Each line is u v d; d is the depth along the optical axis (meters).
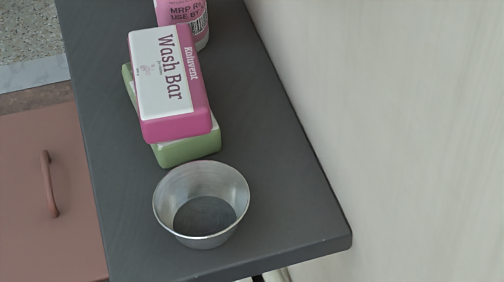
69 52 0.771
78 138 1.434
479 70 0.338
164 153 0.641
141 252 0.604
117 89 0.732
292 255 0.606
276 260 0.605
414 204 0.458
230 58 0.757
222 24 0.794
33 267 1.244
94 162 0.670
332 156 0.617
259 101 0.714
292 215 0.623
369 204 0.549
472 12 0.332
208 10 0.810
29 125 1.461
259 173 0.654
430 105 0.399
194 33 0.743
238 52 0.763
